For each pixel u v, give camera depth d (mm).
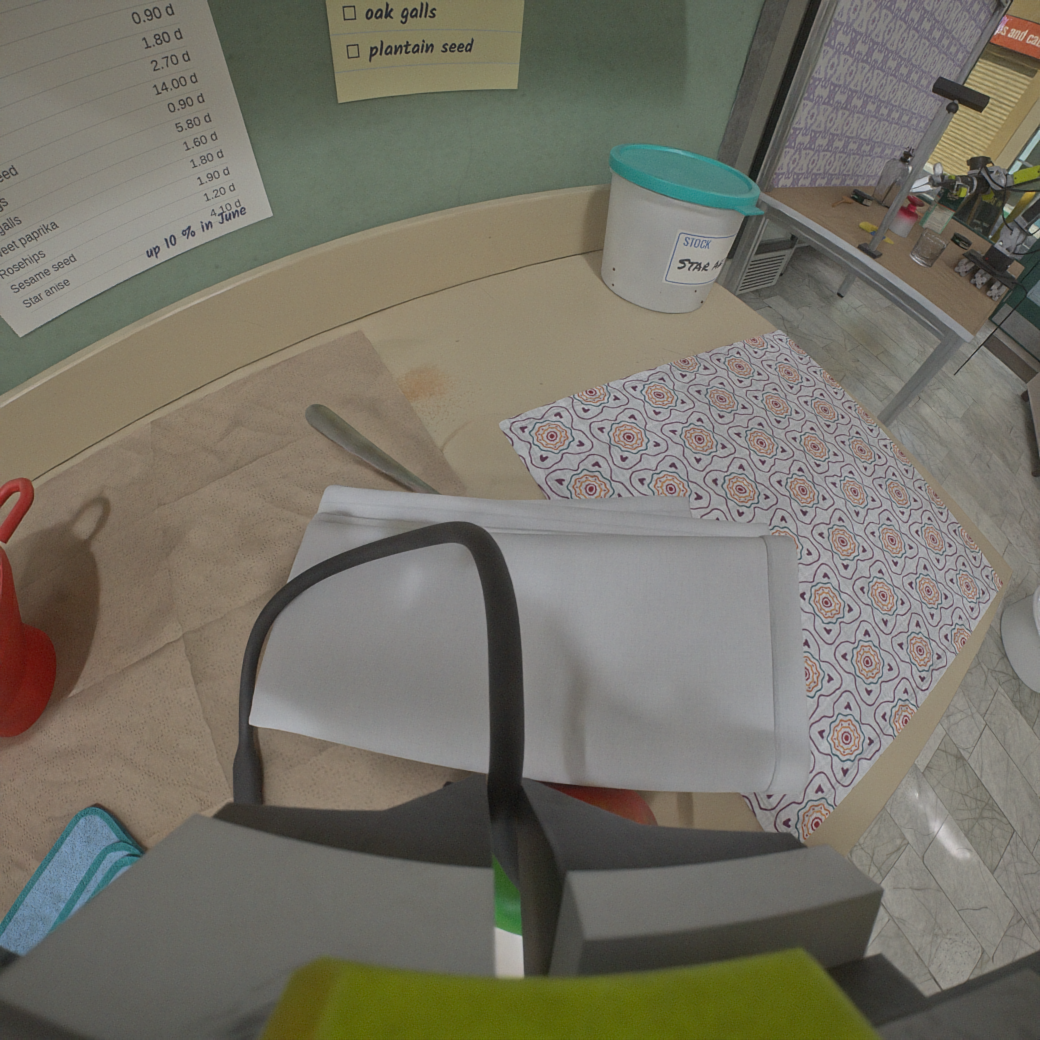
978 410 1757
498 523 213
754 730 127
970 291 931
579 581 169
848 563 263
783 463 303
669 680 145
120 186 188
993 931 651
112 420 284
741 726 129
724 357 362
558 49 260
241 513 261
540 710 148
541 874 55
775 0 273
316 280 312
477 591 178
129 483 268
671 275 351
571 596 168
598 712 143
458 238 352
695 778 127
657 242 329
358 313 360
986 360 2069
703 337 377
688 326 384
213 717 196
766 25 295
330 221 297
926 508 293
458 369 334
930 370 922
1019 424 1752
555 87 288
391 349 345
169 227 227
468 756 146
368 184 289
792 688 129
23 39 109
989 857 752
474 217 343
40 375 227
